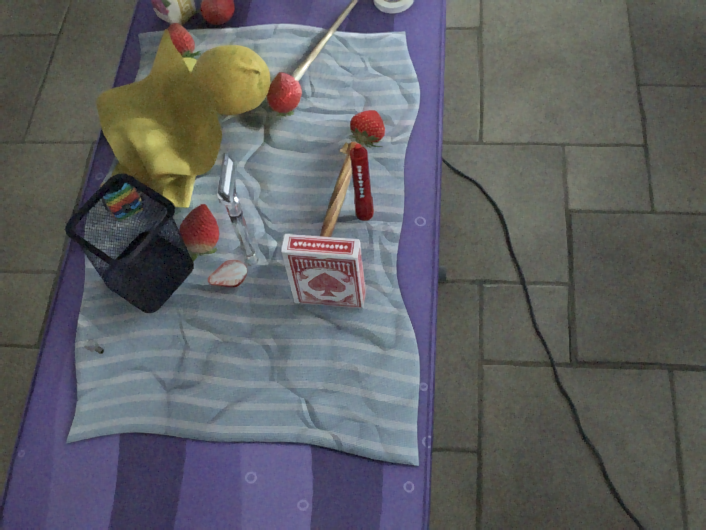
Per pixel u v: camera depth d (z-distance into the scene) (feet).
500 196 6.119
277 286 2.860
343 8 3.468
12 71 7.179
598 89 6.514
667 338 5.476
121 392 2.721
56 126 6.826
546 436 5.239
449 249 5.944
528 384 5.414
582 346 5.504
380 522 2.461
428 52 3.329
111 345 2.807
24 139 6.799
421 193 3.009
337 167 3.076
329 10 3.470
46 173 6.600
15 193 6.534
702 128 6.253
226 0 3.399
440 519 5.053
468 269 5.854
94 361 2.782
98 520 2.529
